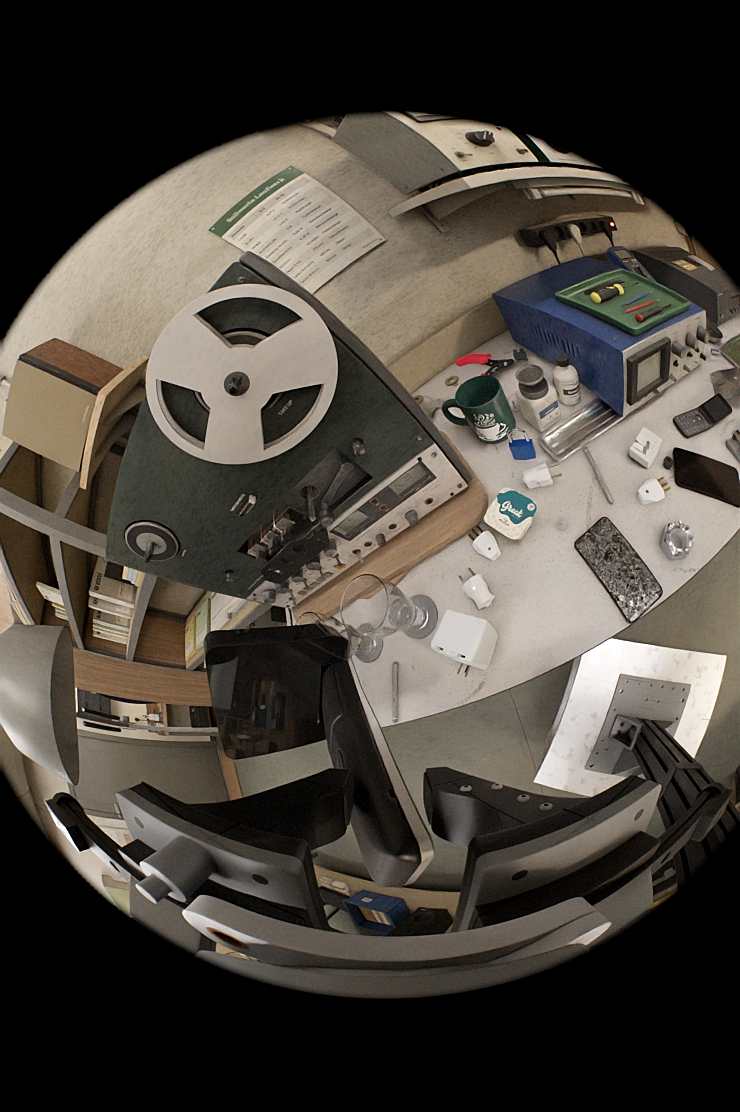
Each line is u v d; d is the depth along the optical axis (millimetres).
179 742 1994
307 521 416
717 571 523
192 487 265
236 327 149
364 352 209
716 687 242
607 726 413
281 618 1107
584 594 309
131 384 317
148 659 971
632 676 416
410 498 398
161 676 1003
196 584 419
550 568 348
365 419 271
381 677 464
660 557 246
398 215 239
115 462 483
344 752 104
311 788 66
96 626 659
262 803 50
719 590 502
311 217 212
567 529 345
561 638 313
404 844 54
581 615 304
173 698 996
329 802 62
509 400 458
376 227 263
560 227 194
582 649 290
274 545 374
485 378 389
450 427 529
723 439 167
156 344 116
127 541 276
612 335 204
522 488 404
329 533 414
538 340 375
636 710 380
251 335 158
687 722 273
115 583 610
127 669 855
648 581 247
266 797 55
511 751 887
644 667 409
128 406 329
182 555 349
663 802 110
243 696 135
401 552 473
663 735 246
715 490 183
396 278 381
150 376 135
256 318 149
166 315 277
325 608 549
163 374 141
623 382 238
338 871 1038
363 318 454
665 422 253
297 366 187
